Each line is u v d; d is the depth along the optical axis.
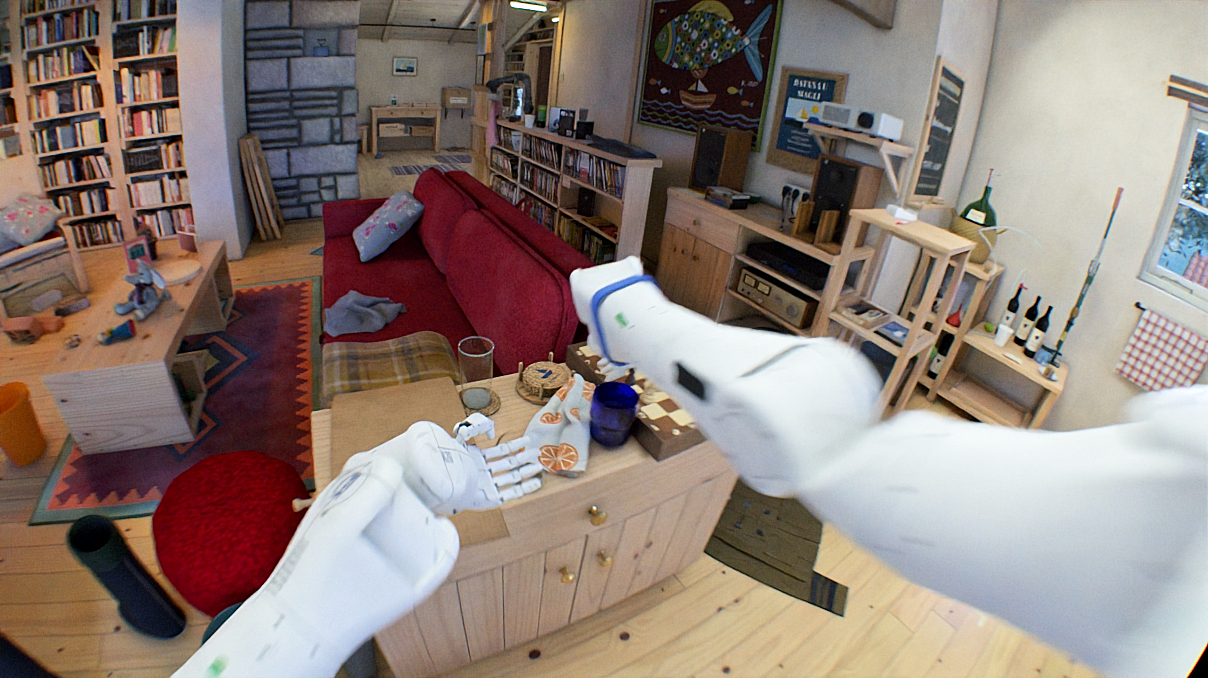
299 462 1.439
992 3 1.662
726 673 0.929
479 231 1.587
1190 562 0.052
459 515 0.624
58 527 0.862
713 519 1.106
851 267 2.060
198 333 2.034
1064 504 0.105
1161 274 1.237
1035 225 1.805
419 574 0.289
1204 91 0.842
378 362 1.225
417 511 0.309
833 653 0.950
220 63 2.372
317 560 0.243
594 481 0.733
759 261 2.103
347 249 2.252
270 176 3.546
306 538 0.258
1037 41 1.576
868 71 1.795
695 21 2.693
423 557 0.294
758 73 2.354
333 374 1.124
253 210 3.523
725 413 0.303
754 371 0.327
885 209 1.675
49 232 1.972
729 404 0.294
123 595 0.635
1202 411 0.069
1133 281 1.332
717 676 0.922
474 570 0.705
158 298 1.541
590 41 3.838
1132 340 1.309
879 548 0.187
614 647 1.004
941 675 0.814
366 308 1.616
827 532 1.368
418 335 1.391
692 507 0.999
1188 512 0.058
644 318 0.452
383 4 5.402
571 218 3.148
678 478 0.893
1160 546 0.065
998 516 0.130
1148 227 1.235
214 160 2.606
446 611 0.726
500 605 0.800
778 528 1.388
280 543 0.869
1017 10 1.621
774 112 2.321
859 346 2.137
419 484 0.344
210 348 1.946
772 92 2.317
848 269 2.076
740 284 2.210
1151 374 1.210
